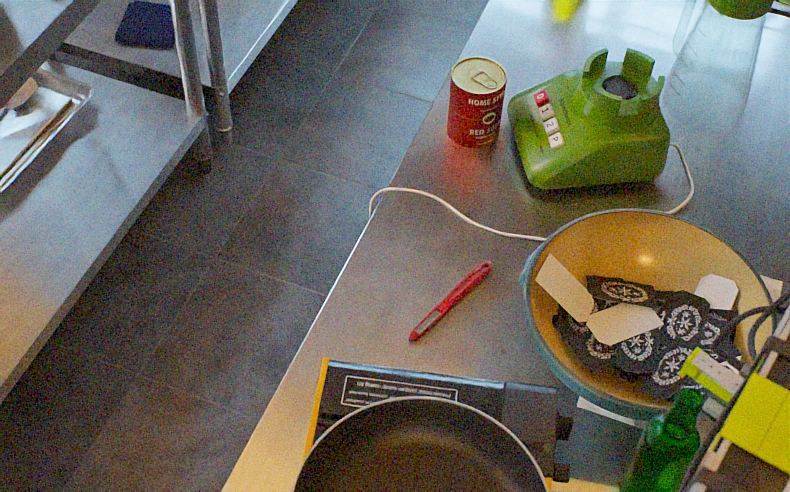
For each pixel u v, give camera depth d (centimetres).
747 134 162.0
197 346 228.6
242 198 256.3
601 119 148.2
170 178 259.7
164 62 257.0
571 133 149.9
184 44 228.5
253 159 264.8
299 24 298.9
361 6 305.1
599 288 135.7
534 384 121.4
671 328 132.1
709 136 161.4
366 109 277.8
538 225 148.7
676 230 137.8
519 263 144.2
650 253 139.4
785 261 146.1
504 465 110.4
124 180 231.9
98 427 215.3
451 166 155.4
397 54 292.2
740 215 151.3
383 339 135.5
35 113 244.0
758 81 169.9
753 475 79.4
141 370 224.3
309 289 239.5
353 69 287.6
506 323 137.7
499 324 137.6
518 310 139.2
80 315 232.7
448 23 301.6
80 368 224.1
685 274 138.1
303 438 126.0
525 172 155.2
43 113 244.1
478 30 175.5
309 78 284.7
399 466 111.3
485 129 155.3
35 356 206.5
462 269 143.2
